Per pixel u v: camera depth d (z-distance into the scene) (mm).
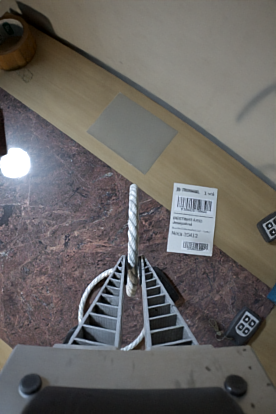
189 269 396
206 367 65
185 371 64
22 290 394
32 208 408
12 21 411
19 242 402
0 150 420
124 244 401
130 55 371
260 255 399
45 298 392
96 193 410
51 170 415
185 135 422
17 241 403
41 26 457
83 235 403
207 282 393
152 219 405
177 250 397
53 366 66
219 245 401
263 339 383
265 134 326
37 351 71
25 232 404
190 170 415
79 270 397
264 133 326
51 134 422
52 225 405
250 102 294
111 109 428
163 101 435
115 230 403
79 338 106
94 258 399
